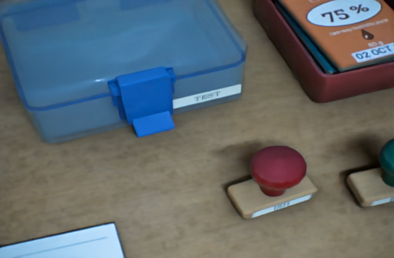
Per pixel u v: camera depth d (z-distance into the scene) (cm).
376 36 45.3
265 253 37.4
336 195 40.0
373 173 39.2
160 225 38.7
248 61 48.0
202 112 44.7
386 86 45.3
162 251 37.5
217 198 39.9
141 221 38.9
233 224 38.7
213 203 39.7
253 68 47.5
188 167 41.5
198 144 42.8
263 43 49.3
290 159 35.0
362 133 43.3
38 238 38.1
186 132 43.5
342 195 40.0
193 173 41.2
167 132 43.5
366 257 37.2
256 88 46.2
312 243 37.8
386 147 36.0
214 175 41.1
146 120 41.0
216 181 40.8
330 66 44.6
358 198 38.8
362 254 37.3
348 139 43.0
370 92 45.5
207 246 37.7
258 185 38.7
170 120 41.4
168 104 40.5
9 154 42.3
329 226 38.6
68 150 42.5
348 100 45.3
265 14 48.5
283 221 38.8
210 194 40.1
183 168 41.5
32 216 39.1
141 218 39.0
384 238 38.0
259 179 35.1
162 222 38.8
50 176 41.1
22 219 39.0
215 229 38.5
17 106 45.1
